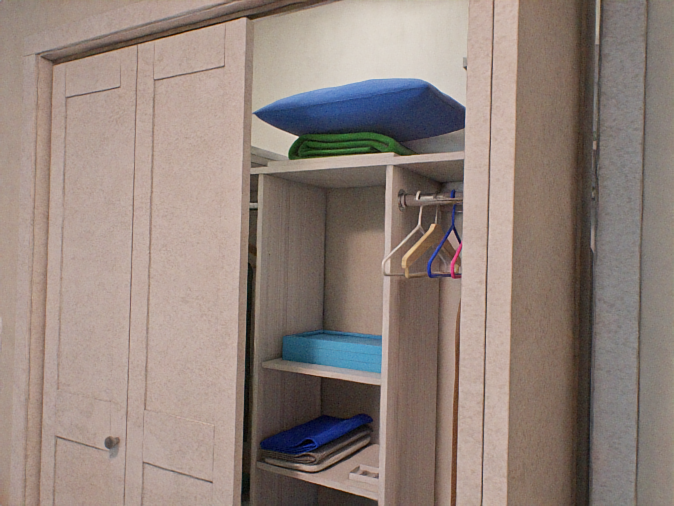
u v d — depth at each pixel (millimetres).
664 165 831
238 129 1295
